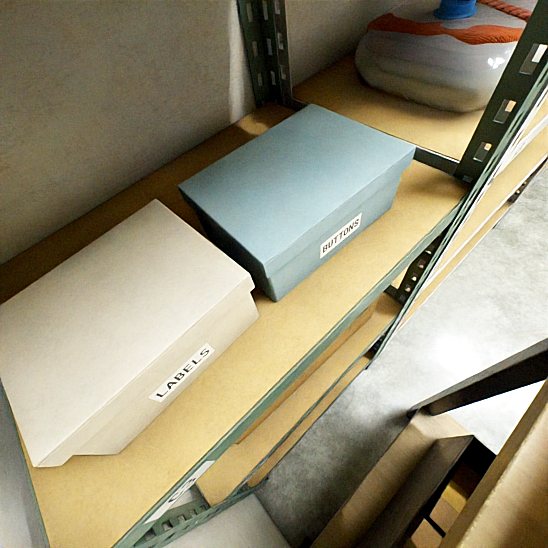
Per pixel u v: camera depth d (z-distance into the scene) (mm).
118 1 361
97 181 468
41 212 440
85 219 468
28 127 373
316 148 334
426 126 474
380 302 725
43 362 232
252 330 320
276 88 561
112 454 263
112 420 232
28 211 428
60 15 335
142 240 292
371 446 998
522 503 214
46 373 226
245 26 477
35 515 281
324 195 290
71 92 382
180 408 285
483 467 689
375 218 373
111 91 410
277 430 602
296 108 597
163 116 478
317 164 318
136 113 448
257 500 943
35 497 262
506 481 222
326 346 331
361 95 555
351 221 329
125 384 212
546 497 214
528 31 266
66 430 200
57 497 258
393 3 678
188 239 284
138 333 234
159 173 509
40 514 254
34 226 445
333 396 972
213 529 558
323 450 1011
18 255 443
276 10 496
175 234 290
